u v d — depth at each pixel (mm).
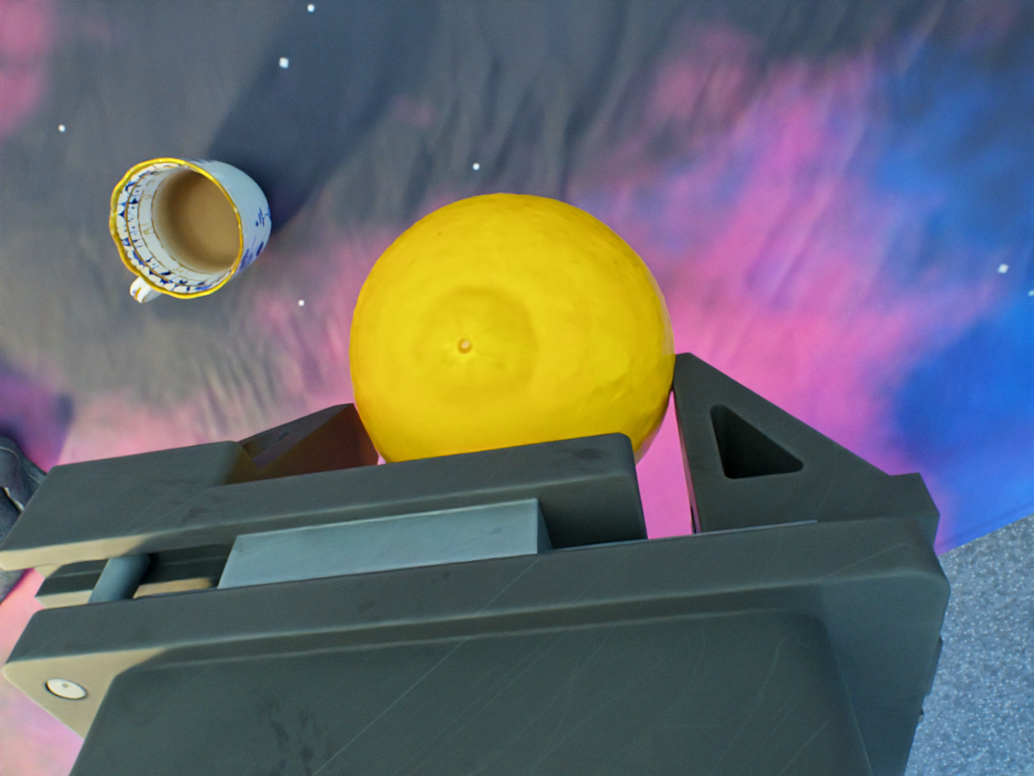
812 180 454
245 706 83
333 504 97
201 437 551
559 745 72
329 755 76
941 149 442
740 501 115
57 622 92
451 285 115
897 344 483
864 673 86
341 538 96
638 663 76
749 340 490
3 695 656
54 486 112
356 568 92
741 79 438
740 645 76
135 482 109
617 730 72
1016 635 1468
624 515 95
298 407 536
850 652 83
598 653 78
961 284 467
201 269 472
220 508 101
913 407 496
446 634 83
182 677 87
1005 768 1578
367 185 478
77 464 115
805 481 115
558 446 96
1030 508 513
